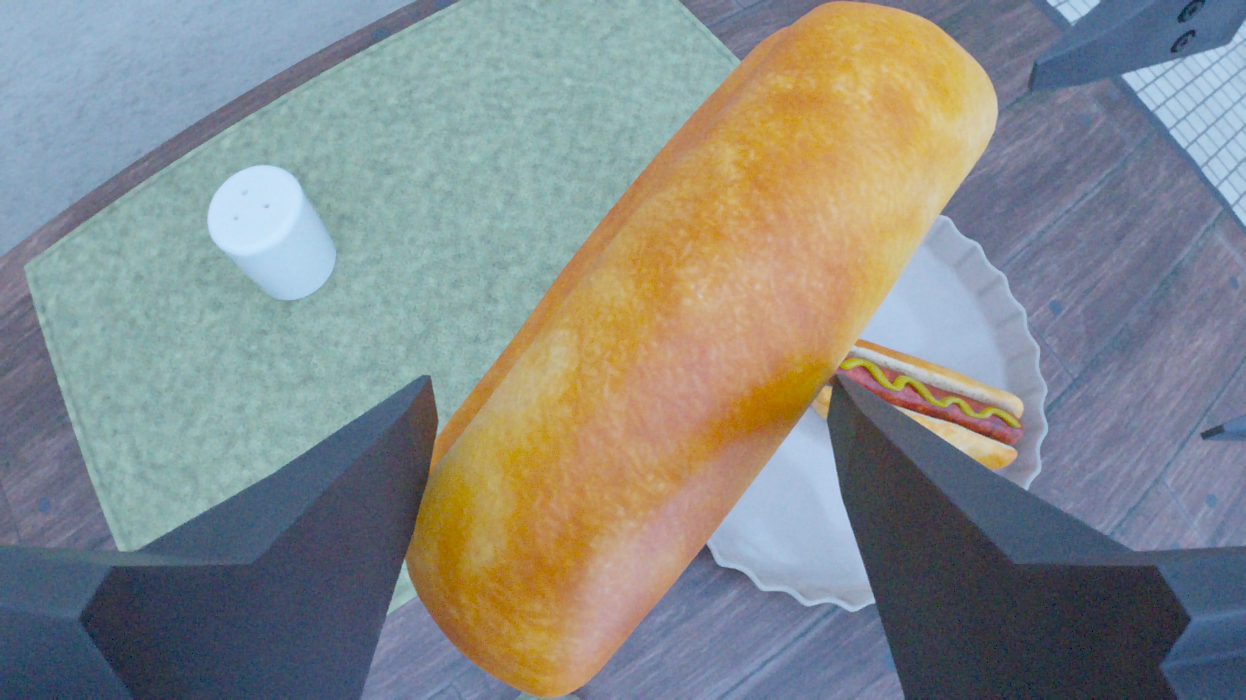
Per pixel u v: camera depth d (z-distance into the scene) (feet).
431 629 1.407
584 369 0.358
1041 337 1.684
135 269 1.629
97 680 0.170
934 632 0.289
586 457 0.341
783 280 0.354
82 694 0.175
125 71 2.292
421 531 0.377
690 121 0.472
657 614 1.438
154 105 2.509
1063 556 0.233
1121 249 1.788
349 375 1.564
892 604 0.329
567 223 1.712
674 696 1.383
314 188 1.720
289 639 0.262
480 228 1.698
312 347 1.582
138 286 1.614
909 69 0.378
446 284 1.647
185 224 1.675
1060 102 1.953
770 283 0.353
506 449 0.362
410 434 0.371
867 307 0.390
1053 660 0.208
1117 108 1.968
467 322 1.618
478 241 1.687
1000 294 1.587
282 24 2.596
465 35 1.899
